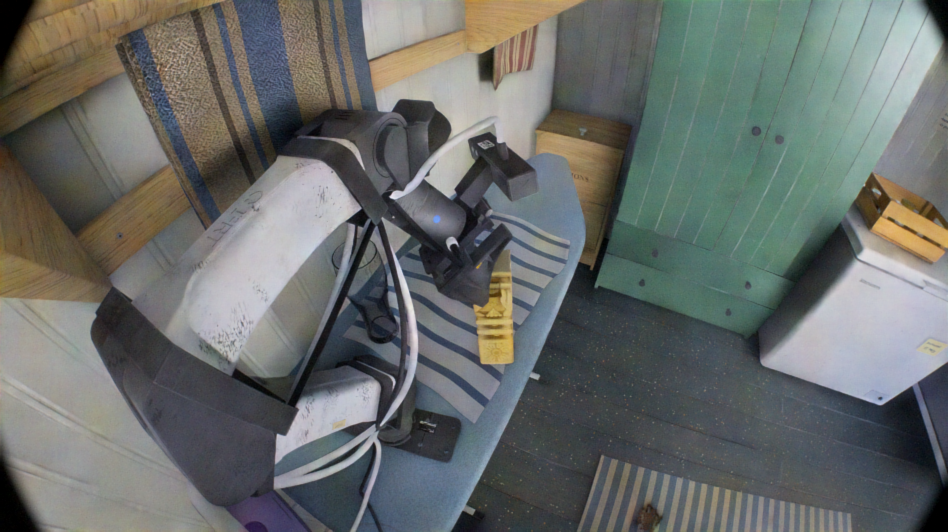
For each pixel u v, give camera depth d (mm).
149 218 295
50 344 213
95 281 171
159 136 242
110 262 261
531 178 315
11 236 64
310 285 616
